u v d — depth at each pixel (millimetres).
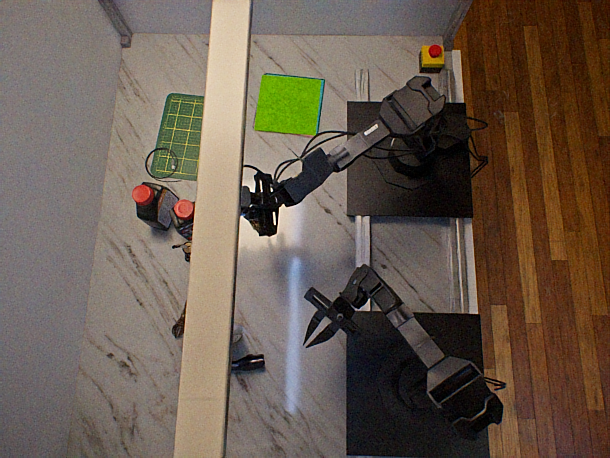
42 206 1065
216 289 337
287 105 1418
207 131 368
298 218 1337
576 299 2150
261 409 1212
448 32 1412
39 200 1053
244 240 1325
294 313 1271
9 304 955
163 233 1335
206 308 334
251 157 1387
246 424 1204
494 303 2153
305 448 1186
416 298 1274
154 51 1484
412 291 1279
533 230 2235
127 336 1265
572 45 2479
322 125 1408
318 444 1188
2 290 933
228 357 326
